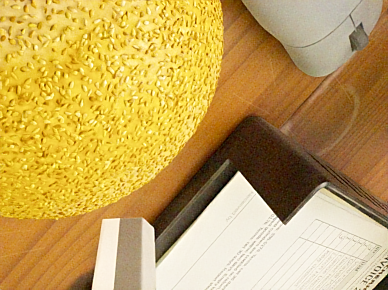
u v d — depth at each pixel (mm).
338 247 476
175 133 213
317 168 305
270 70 322
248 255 413
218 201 357
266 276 445
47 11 168
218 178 350
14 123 176
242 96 324
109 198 225
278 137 319
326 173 317
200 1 198
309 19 257
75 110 180
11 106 173
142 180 229
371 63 364
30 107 175
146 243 101
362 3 270
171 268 376
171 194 344
